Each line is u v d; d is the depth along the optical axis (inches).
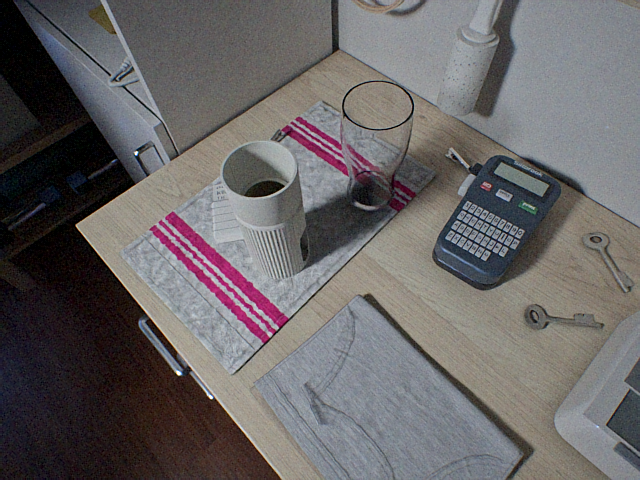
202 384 29.49
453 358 20.32
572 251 22.94
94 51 28.88
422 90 29.13
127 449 46.48
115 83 26.66
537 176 23.22
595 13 18.70
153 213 25.29
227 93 27.54
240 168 18.83
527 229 21.63
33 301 55.90
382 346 20.39
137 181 48.52
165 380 50.07
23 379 50.78
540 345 20.47
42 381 50.57
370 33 29.31
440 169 26.12
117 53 28.67
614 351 17.62
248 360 20.65
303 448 18.46
